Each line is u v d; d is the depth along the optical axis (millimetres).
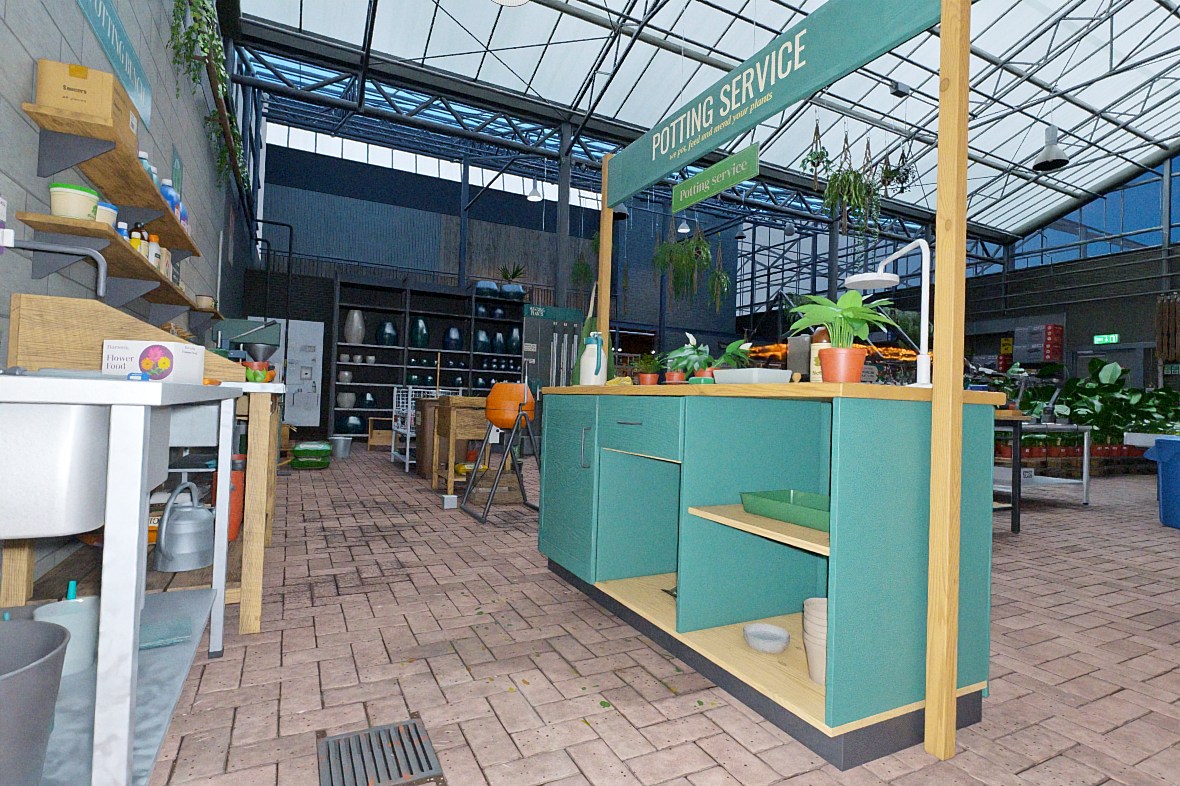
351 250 15063
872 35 1717
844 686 1388
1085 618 2515
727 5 7604
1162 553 3812
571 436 2645
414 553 3196
